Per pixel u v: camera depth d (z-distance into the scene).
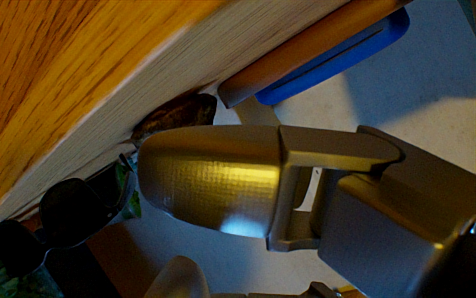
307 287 0.606
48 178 0.196
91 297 0.652
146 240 0.755
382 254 0.056
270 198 0.066
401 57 0.408
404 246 0.052
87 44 0.099
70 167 0.215
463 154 0.413
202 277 0.074
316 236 0.076
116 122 0.157
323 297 0.101
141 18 0.087
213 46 0.123
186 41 0.094
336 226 0.064
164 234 0.719
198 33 0.093
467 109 0.392
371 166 0.065
